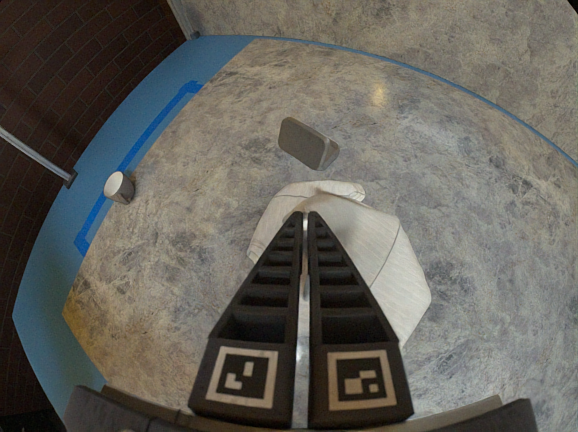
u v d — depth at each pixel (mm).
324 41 535
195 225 402
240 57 568
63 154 701
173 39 896
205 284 363
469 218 325
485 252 301
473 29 280
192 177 439
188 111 516
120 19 602
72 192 518
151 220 423
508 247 293
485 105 395
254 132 451
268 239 358
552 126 303
